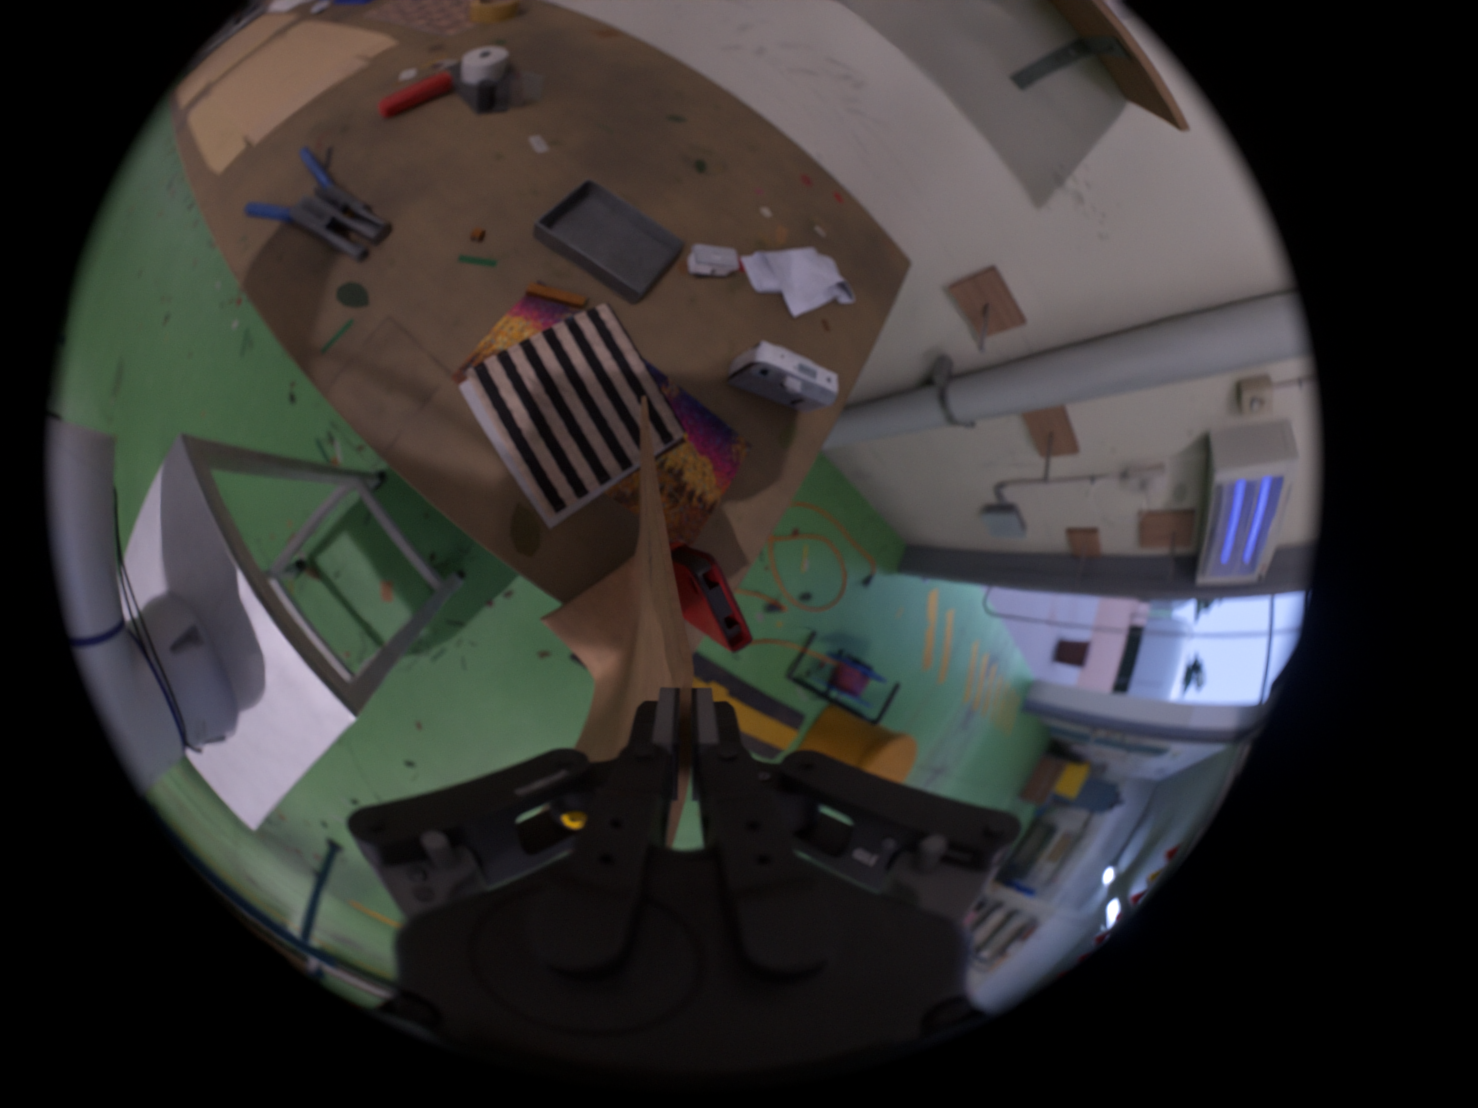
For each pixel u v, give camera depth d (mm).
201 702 122
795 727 1360
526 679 1051
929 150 443
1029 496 914
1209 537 308
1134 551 663
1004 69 223
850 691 1196
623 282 402
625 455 410
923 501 1331
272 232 255
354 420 313
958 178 451
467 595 1019
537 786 61
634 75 469
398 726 864
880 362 959
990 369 680
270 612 235
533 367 382
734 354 477
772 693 1356
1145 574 596
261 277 255
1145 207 202
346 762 746
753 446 475
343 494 745
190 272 546
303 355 288
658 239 446
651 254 444
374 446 320
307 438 854
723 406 465
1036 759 2861
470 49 358
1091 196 282
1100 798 2061
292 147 246
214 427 676
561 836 62
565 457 387
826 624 1470
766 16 357
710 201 490
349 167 298
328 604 836
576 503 391
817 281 489
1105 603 4231
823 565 1482
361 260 312
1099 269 364
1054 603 2640
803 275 504
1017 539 1093
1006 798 2513
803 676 1414
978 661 1958
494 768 962
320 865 488
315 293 292
